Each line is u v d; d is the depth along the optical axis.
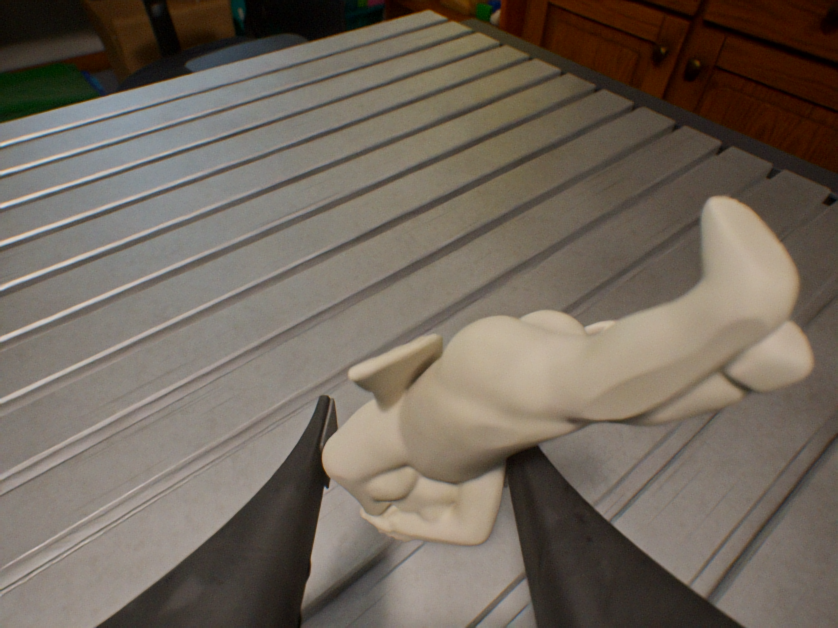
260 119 0.452
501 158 0.418
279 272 0.328
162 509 0.226
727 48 1.021
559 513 0.112
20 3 2.052
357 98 0.481
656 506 0.231
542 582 0.103
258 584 0.098
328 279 0.322
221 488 0.233
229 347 0.286
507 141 0.435
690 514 0.229
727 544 0.232
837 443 0.255
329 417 0.141
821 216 0.372
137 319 0.298
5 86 1.767
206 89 0.491
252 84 0.496
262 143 0.426
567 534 0.107
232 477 0.236
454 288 0.319
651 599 0.095
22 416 0.256
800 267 0.337
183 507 0.227
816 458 0.261
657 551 0.218
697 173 0.407
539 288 0.320
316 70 0.519
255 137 0.432
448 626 0.199
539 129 0.449
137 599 0.096
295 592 0.104
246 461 0.242
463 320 0.302
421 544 0.219
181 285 0.317
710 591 0.220
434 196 0.382
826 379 0.278
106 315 0.300
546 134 0.444
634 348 0.072
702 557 0.217
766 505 0.245
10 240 0.343
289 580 0.102
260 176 0.395
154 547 0.216
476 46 0.565
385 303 0.310
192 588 0.097
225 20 1.830
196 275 0.323
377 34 0.582
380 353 0.293
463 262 0.335
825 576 0.213
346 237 0.349
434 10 1.852
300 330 0.305
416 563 0.213
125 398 0.263
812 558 0.218
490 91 0.495
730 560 0.228
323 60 0.535
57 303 0.305
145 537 0.219
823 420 0.262
